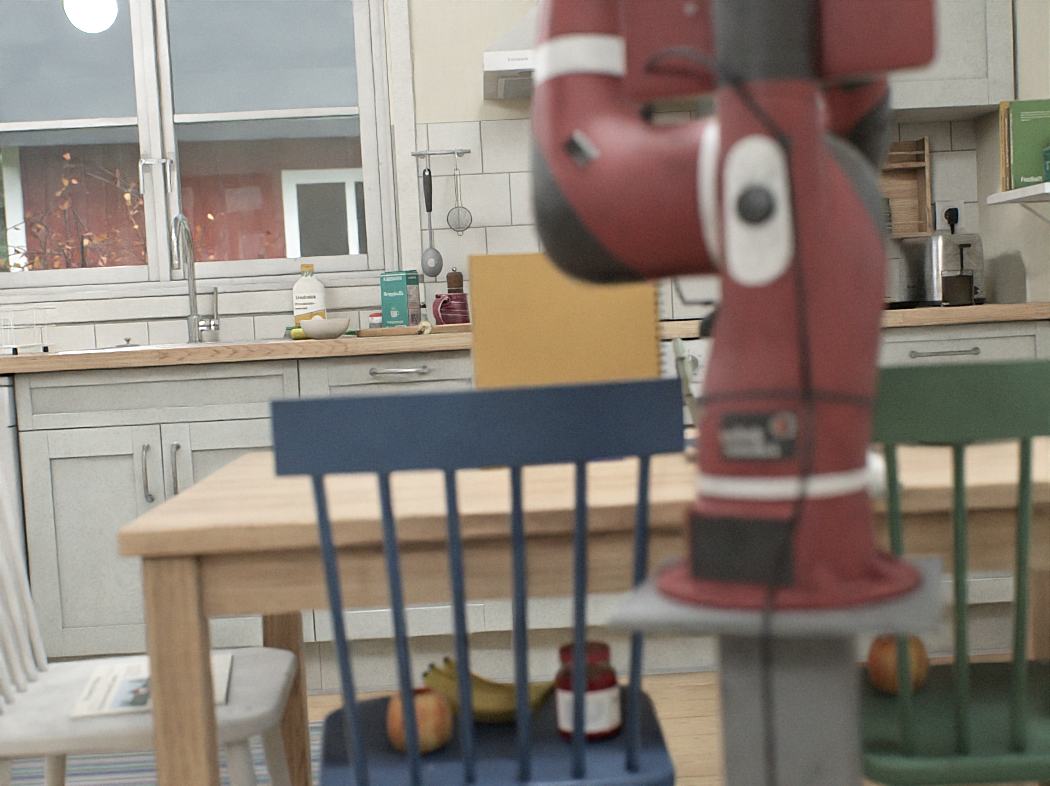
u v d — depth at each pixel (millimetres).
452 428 1421
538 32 1275
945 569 1631
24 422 3501
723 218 1094
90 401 3511
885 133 1437
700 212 1153
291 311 4089
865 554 1083
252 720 1838
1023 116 3341
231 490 1881
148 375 3504
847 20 1089
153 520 1626
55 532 3527
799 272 1046
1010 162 3379
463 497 1687
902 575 1081
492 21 4054
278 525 1560
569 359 2011
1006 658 3644
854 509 1077
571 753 1614
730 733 1106
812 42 1080
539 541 1612
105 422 3509
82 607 3547
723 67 1087
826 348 1065
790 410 1059
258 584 1604
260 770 3029
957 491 1463
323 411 1427
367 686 3645
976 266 3768
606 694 1650
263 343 3470
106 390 3511
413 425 1421
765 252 1066
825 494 1065
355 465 1427
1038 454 1816
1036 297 3741
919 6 1067
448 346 3485
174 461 3478
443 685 1743
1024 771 1519
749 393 1066
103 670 2100
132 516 3535
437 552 1609
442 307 3896
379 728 1752
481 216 4088
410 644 3641
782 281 1064
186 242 3970
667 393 1458
